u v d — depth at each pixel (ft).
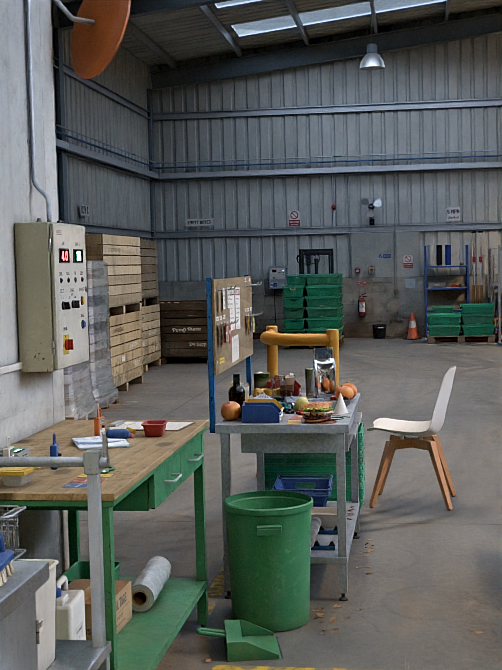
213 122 73.757
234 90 73.467
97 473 9.585
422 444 22.491
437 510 22.066
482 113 71.288
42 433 14.094
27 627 7.455
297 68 72.748
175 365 55.775
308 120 72.962
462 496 23.316
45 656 9.178
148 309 53.449
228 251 74.187
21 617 7.344
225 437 16.383
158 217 74.701
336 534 17.626
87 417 35.439
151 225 73.902
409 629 14.980
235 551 15.095
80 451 12.636
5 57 13.365
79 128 58.252
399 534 20.200
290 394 18.951
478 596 16.374
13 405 13.463
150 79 74.159
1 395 13.075
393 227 72.540
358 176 72.747
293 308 66.180
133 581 15.024
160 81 73.498
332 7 64.800
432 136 71.875
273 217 73.707
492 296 69.090
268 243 73.775
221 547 19.571
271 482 20.618
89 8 15.701
